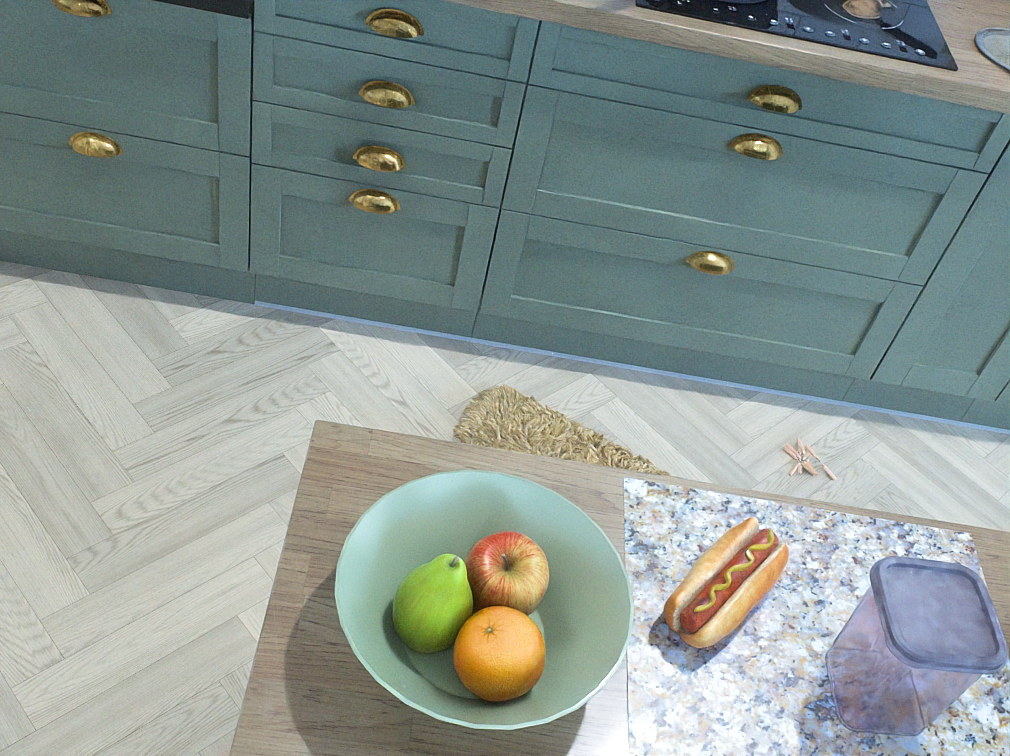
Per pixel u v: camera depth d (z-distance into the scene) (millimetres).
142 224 2280
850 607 1053
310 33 1951
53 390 2215
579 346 2538
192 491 2104
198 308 2455
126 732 1753
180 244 2303
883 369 2452
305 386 2350
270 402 2299
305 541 993
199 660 1863
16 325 2319
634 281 2321
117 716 1769
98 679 1806
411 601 893
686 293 2337
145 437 2174
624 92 2002
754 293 2328
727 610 971
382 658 873
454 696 901
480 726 816
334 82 2026
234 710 1812
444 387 2424
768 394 2607
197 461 2157
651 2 1899
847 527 1126
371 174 2155
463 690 911
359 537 924
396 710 894
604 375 2548
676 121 2039
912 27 2029
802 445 2485
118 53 2007
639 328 2403
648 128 2052
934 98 1938
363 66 1992
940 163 2074
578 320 2396
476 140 2089
